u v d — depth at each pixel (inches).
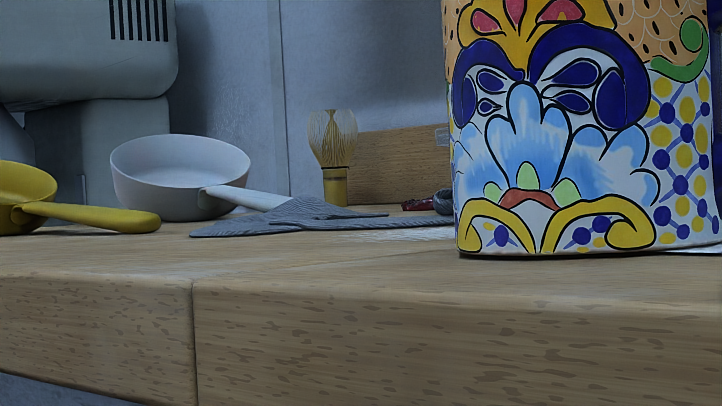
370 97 57.54
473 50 14.28
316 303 12.20
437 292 10.87
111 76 62.54
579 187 13.55
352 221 27.57
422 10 54.34
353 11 58.19
